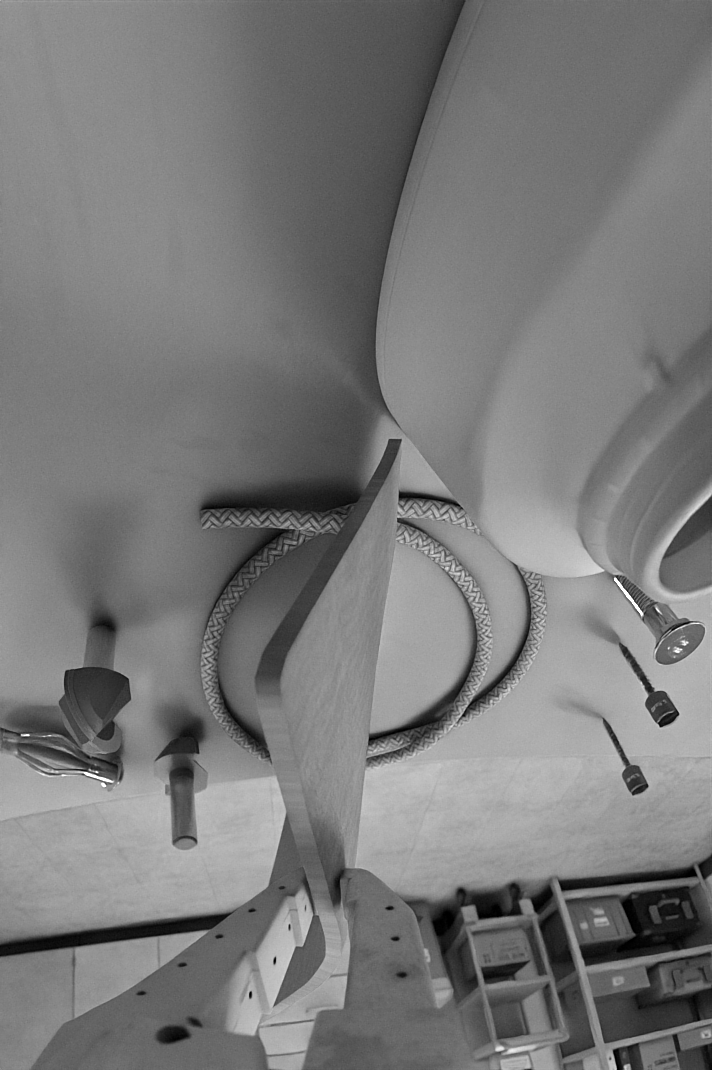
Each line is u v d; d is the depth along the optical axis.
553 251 0.062
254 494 0.152
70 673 0.171
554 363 0.064
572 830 2.198
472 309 0.074
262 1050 0.064
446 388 0.082
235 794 1.792
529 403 0.068
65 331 0.107
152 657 0.220
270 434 0.132
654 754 0.302
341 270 0.103
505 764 1.729
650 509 0.062
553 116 0.066
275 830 2.033
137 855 2.096
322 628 0.083
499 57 0.076
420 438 0.101
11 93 0.088
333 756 0.104
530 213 0.066
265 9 0.085
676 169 0.055
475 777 1.797
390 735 0.281
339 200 0.097
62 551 0.163
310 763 0.090
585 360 0.062
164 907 2.573
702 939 2.710
